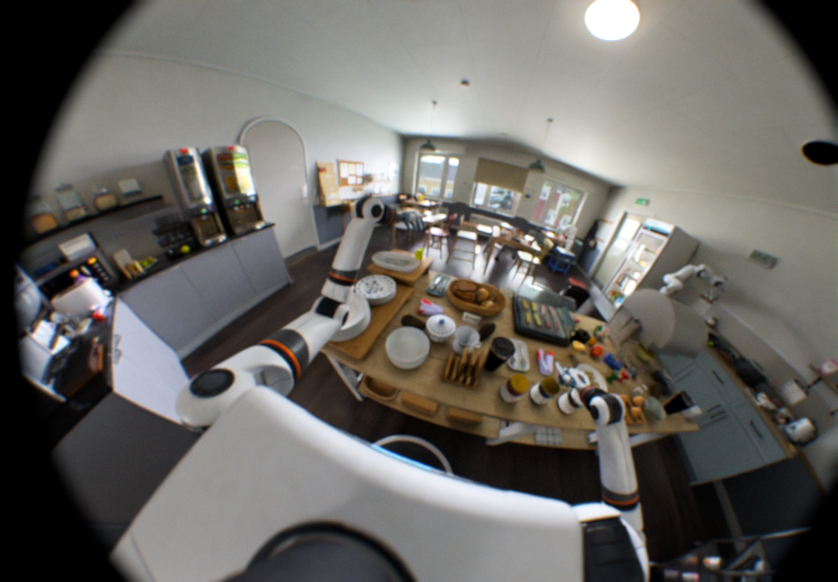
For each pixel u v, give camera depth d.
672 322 0.480
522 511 0.058
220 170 0.721
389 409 1.039
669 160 1.031
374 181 3.577
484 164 3.973
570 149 2.281
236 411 0.065
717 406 0.504
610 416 0.239
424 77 1.196
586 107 1.037
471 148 3.824
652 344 0.582
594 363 0.688
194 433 0.056
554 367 0.654
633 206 2.507
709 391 0.629
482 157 3.816
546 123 1.711
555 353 0.722
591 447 0.723
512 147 3.339
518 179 3.968
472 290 0.888
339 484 0.058
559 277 3.588
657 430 0.379
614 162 1.940
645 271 1.690
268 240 1.404
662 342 0.509
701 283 1.129
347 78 1.118
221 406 0.082
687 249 1.266
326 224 2.741
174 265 0.564
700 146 0.550
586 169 2.946
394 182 4.387
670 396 0.507
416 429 0.962
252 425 0.064
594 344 0.766
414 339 0.617
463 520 0.054
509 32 0.505
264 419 0.070
